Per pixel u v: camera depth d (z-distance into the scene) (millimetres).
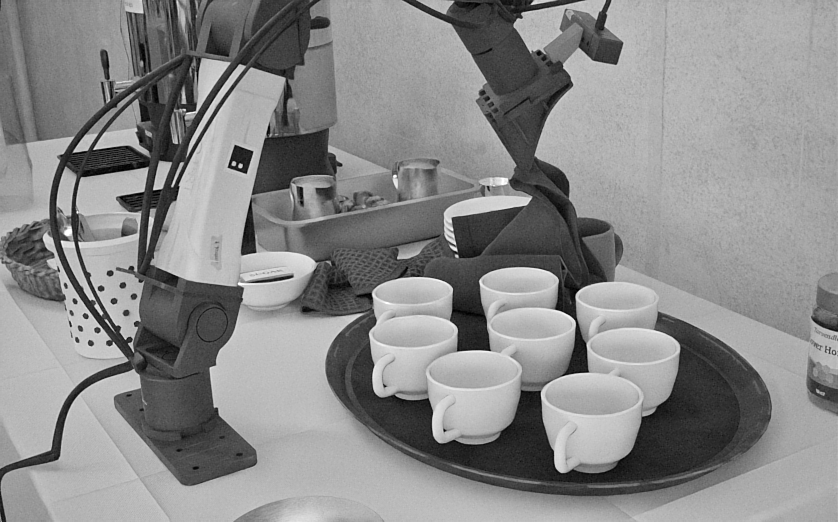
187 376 1006
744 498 914
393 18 2132
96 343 1212
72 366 1205
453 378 1042
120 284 1193
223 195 998
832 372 1035
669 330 1226
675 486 935
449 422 986
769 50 1345
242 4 978
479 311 1289
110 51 3922
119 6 3729
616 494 920
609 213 1680
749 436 978
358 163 2035
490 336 1095
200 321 989
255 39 916
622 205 1648
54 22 4579
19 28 5075
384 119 2247
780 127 1354
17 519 1152
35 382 1168
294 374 1169
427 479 957
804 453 982
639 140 1584
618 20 1577
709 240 1501
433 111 2066
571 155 1732
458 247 1385
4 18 5485
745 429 1016
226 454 987
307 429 1051
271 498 935
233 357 1216
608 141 1649
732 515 891
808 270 1363
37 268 1359
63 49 4534
